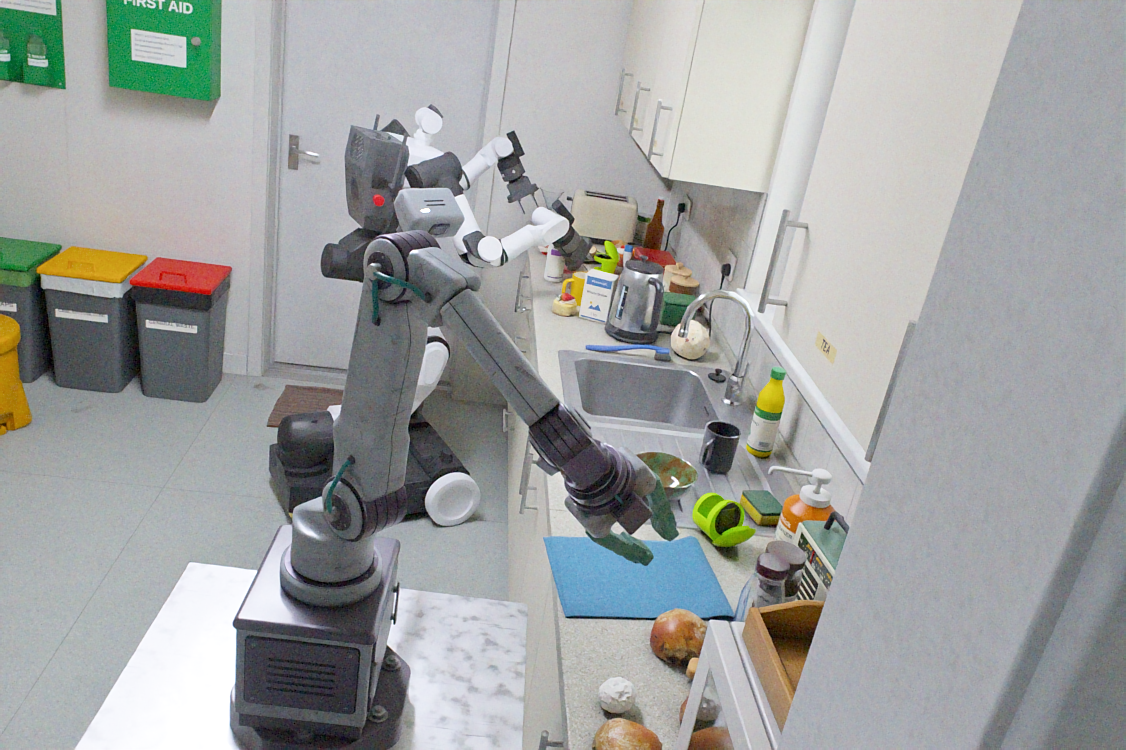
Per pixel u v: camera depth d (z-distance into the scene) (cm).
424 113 289.8
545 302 298.7
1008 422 25.9
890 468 32.4
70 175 379.6
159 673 124.3
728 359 276.0
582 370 260.8
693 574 169.2
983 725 25.4
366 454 100.2
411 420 356.9
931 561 29.0
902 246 109.4
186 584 141.5
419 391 327.1
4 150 374.4
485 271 405.1
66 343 373.0
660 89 277.8
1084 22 24.7
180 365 379.5
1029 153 26.4
